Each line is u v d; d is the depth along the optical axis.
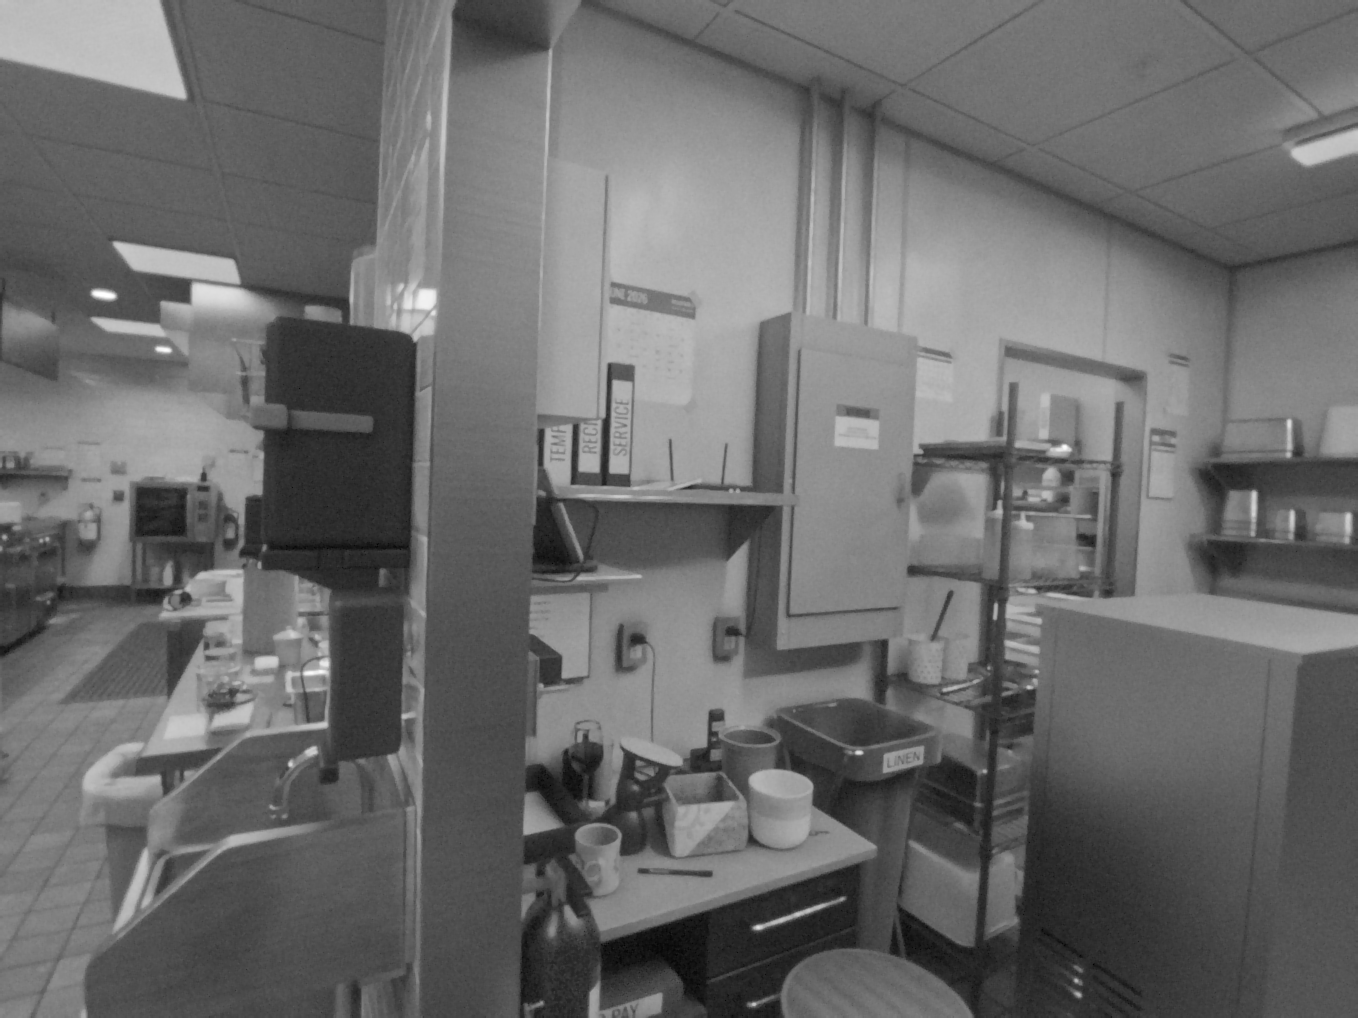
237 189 2.950
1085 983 1.466
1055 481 3.987
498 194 0.877
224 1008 0.853
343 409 0.984
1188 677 1.303
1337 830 1.241
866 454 2.023
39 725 3.851
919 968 1.326
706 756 1.838
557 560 1.229
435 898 0.879
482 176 0.866
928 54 1.868
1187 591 3.317
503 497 0.899
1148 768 1.365
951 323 2.405
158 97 2.210
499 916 0.922
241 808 1.209
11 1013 1.801
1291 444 2.977
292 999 0.918
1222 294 3.363
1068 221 2.713
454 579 0.873
